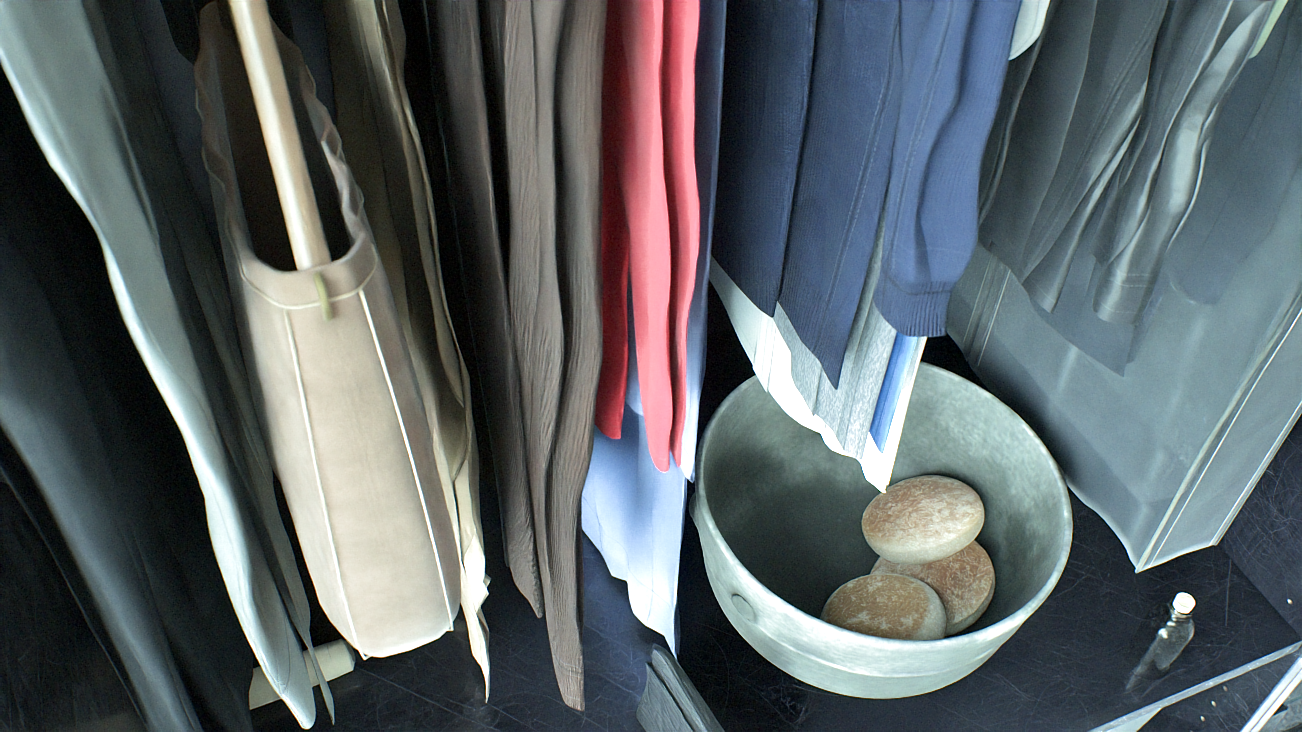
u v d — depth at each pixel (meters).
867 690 0.904
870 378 0.703
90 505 0.480
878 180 0.581
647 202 0.494
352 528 0.517
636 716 1.008
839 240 0.637
